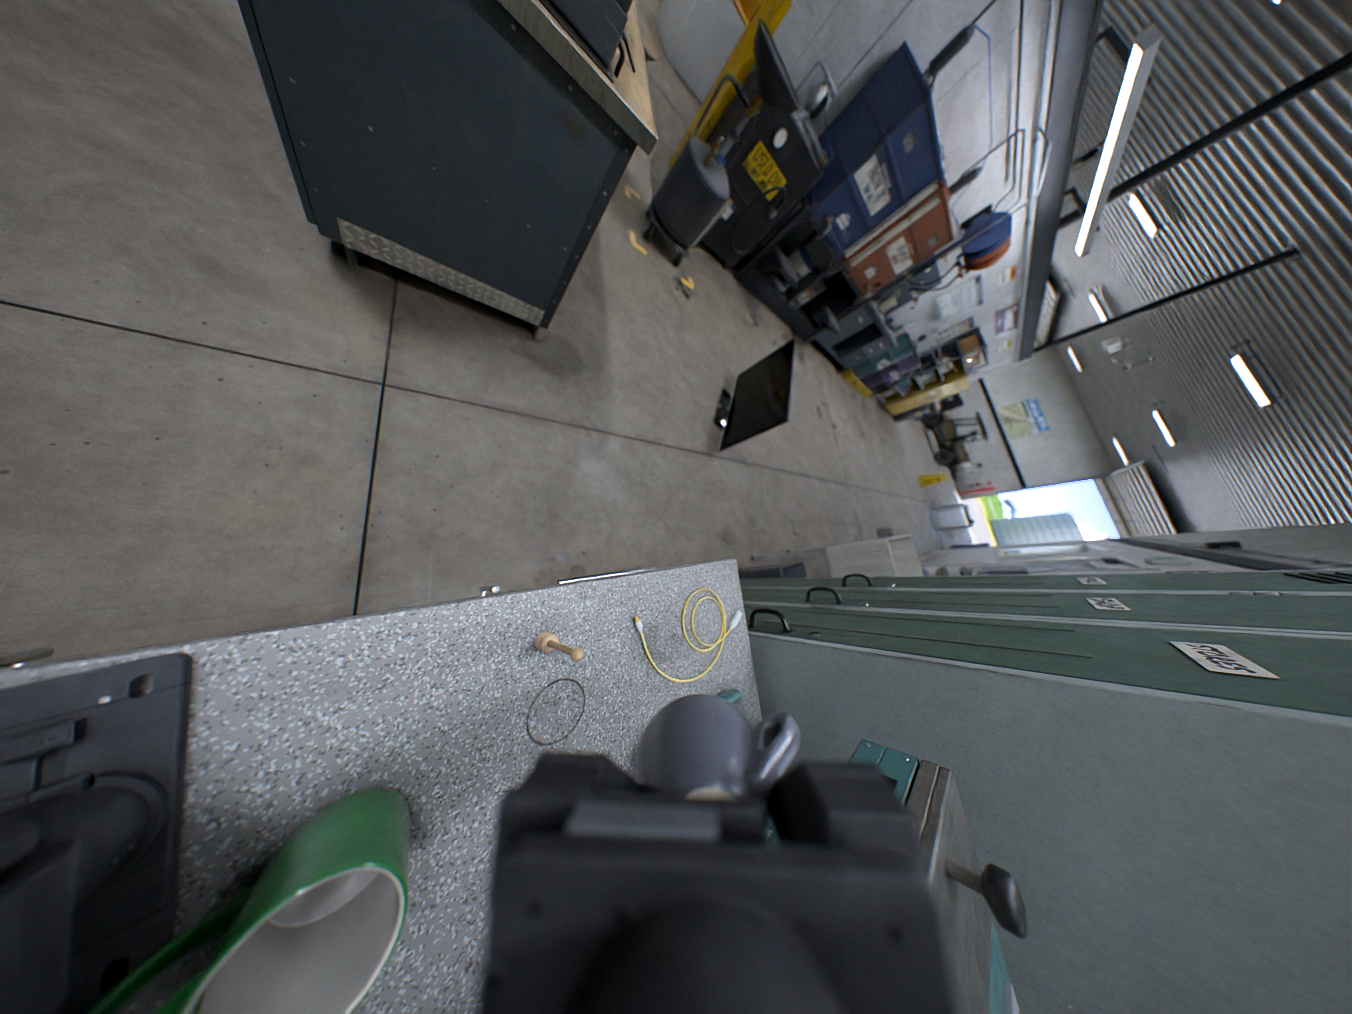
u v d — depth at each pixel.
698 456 2.033
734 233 2.769
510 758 0.296
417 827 0.245
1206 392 7.342
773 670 0.569
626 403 1.713
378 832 0.193
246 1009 0.156
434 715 0.268
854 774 0.096
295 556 0.786
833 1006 0.056
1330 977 0.217
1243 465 7.070
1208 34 4.767
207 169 0.856
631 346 1.863
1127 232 7.919
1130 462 12.297
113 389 0.675
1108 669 0.328
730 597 0.573
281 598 0.755
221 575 0.707
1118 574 0.765
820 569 2.845
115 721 0.174
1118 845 0.284
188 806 0.186
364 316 1.011
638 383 1.821
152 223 0.768
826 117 2.542
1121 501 13.447
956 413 18.224
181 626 0.658
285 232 0.932
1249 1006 0.237
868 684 0.449
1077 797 0.303
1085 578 0.757
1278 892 0.231
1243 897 0.241
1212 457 7.911
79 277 0.682
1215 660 0.319
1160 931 0.266
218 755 0.197
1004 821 0.339
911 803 0.262
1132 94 2.212
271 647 0.221
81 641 0.586
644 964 0.056
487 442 1.169
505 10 0.584
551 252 1.039
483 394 1.204
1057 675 0.328
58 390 0.633
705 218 2.141
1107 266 9.202
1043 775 0.320
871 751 0.330
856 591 0.931
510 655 0.317
